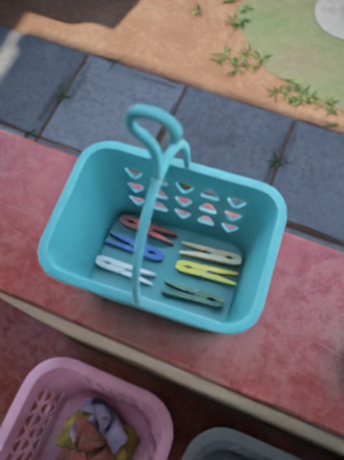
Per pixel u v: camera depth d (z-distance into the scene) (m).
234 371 0.485
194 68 1.823
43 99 1.783
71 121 1.742
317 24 1.885
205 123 1.723
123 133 1.716
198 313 0.505
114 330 0.504
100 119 1.742
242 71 1.811
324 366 0.485
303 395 0.475
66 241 0.440
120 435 1.245
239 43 1.863
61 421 1.350
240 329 0.373
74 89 1.796
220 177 0.424
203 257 0.518
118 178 0.485
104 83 1.803
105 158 0.452
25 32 1.915
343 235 1.545
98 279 0.522
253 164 1.653
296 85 1.767
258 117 1.726
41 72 1.832
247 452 1.156
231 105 1.750
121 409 1.358
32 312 0.921
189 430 1.336
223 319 0.501
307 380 0.480
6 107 1.774
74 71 1.829
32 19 1.941
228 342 0.496
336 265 0.525
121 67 1.830
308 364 0.486
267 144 1.682
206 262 0.526
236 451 1.258
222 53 1.839
